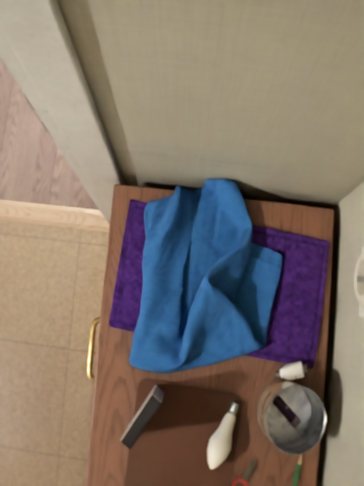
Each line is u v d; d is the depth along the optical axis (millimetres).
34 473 1501
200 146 654
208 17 377
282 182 761
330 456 736
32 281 1579
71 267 1585
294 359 759
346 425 683
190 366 751
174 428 747
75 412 1527
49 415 1525
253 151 649
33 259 1588
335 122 531
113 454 745
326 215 793
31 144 1637
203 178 789
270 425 748
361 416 630
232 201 771
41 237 1597
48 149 1635
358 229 715
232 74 461
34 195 1615
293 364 744
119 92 524
